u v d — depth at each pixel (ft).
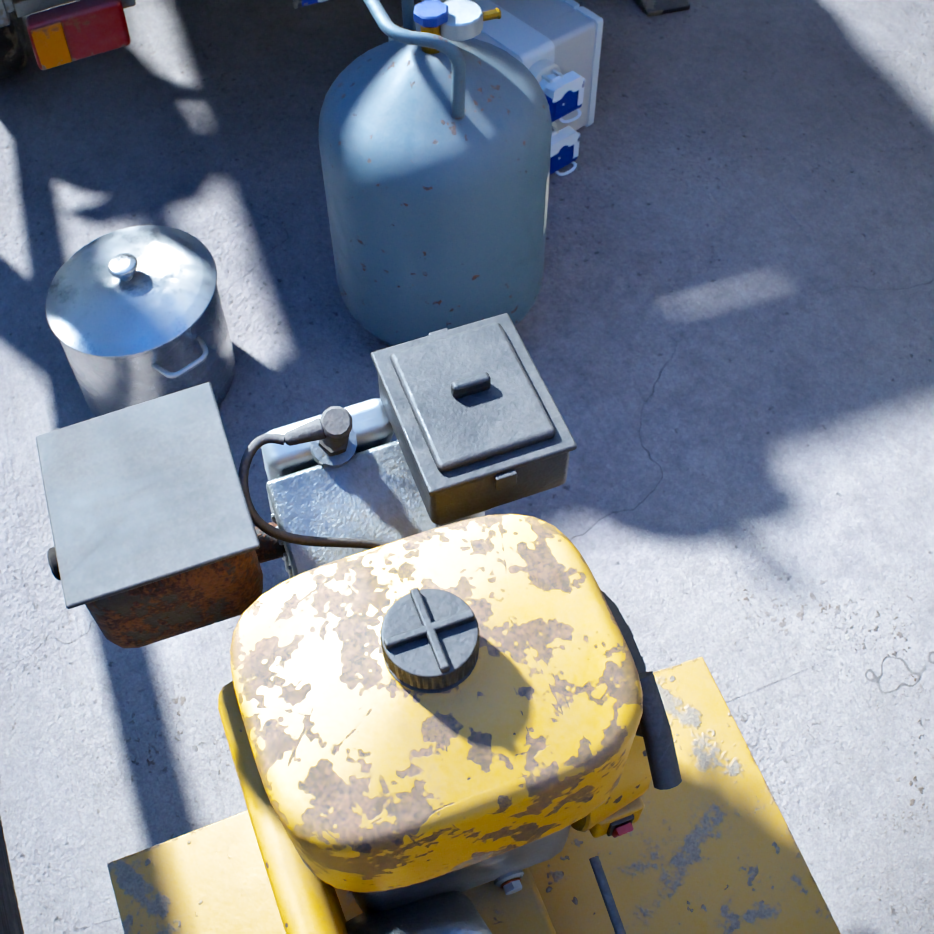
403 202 4.454
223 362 5.234
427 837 1.848
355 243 4.813
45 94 6.796
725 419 5.310
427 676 1.827
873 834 4.182
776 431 5.271
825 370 5.479
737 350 5.548
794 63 6.915
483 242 4.685
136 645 2.248
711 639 4.674
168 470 2.192
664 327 5.630
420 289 4.863
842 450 5.209
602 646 1.997
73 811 4.247
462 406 2.350
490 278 4.887
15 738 4.414
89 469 2.194
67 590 2.042
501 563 2.074
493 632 1.973
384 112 4.375
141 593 2.112
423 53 4.369
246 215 6.100
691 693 3.347
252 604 2.067
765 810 3.144
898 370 5.482
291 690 1.941
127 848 4.169
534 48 5.735
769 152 6.401
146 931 2.944
